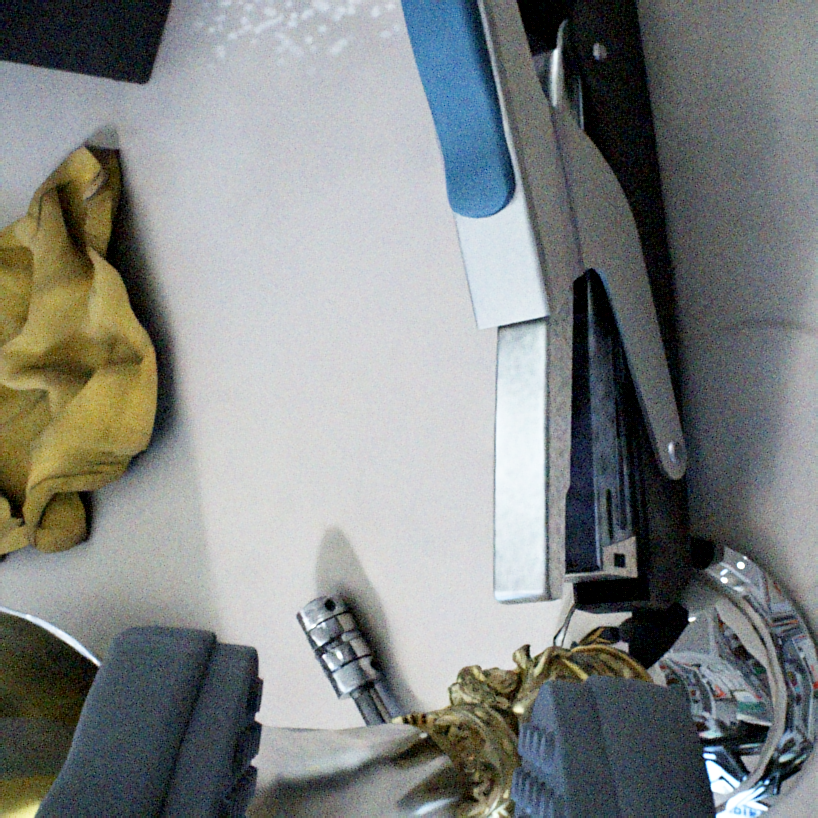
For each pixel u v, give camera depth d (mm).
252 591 403
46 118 445
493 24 282
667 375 313
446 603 366
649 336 309
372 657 375
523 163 284
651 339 309
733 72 317
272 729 216
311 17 384
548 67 307
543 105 292
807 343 310
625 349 302
